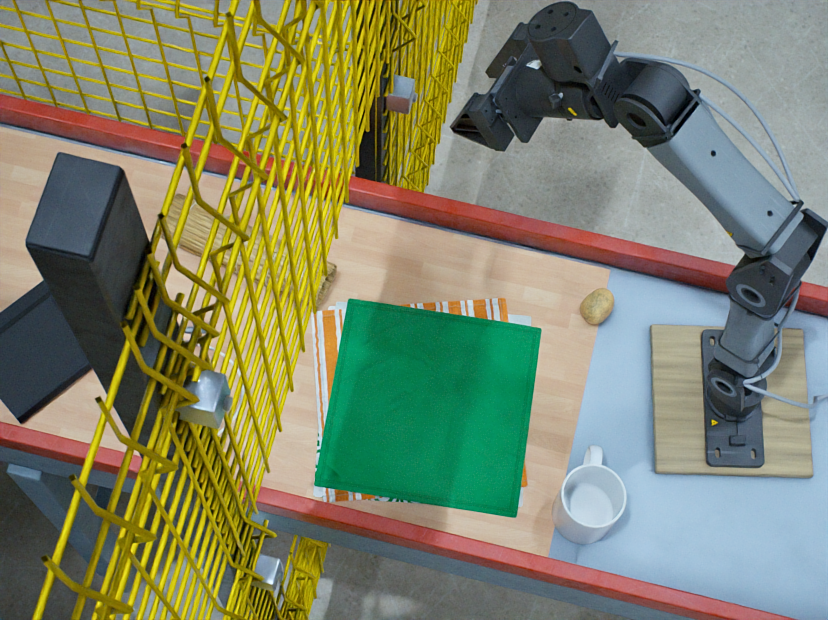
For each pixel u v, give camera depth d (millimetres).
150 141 2076
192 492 1254
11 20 3256
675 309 2054
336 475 1957
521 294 2056
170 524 1167
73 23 1981
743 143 3191
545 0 3304
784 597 1919
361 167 2155
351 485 1952
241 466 1456
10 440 1924
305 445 1974
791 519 1955
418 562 2003
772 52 3270
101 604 1021
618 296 2059
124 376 1015
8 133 2124
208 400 1104
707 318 2050
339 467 1961
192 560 1301
